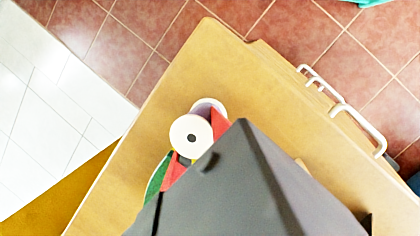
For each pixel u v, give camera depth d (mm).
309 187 57
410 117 868
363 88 874
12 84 1195
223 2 882
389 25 792
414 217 193
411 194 191
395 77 840
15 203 1496
